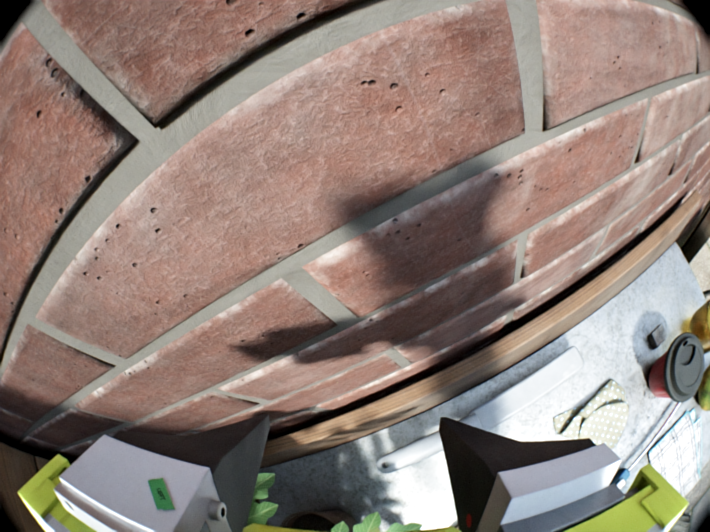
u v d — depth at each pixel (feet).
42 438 0.683
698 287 1.067
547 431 1.215
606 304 1.323
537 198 0.506
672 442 0.818
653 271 1.253
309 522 1.177
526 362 1.384
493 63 0.272
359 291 0.544
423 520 1.228
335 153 0.317
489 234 0.544
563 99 0.326
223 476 0.243
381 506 1.321
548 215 0.569
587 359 1.269
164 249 0.329
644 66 0.279
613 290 1.127
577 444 0.242
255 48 0.198
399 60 0.250
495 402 1.196
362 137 0.312
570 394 1.240
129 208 0.268
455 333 0.943
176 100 0.203
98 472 0.165
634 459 0.939
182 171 0.266
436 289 0.648
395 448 1.430
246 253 0.387
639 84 0.316
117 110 0.190
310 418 1.238
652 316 1.181
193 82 0.197
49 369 0.398
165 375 0.562
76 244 0.266
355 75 0.252
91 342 0.396
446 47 0.247
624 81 0.309
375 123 0.302
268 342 0.593
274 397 0.862
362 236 0.445
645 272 1.275
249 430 0.342
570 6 0.201
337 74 0.246
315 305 0.552
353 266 0.482
